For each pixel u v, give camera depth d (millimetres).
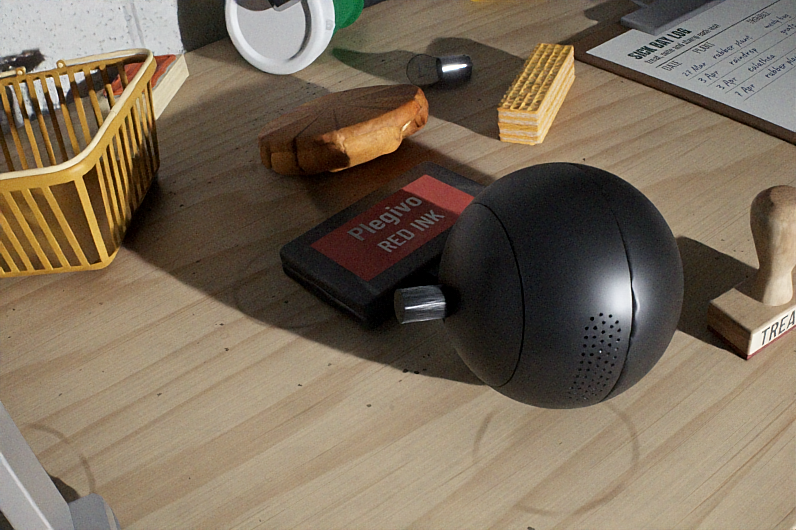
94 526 298
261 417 364
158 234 485
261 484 336
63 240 488
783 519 289
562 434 337
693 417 334
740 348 352
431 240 418
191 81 646
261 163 531
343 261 414
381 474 333
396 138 476
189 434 361
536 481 321
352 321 405
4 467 243
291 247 429
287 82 618
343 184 499
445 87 579
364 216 441
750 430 324
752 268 398
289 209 486
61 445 364
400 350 386
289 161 476
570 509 309
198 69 663
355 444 347
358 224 436
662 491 308
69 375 400
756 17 614
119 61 500
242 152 545
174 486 339
